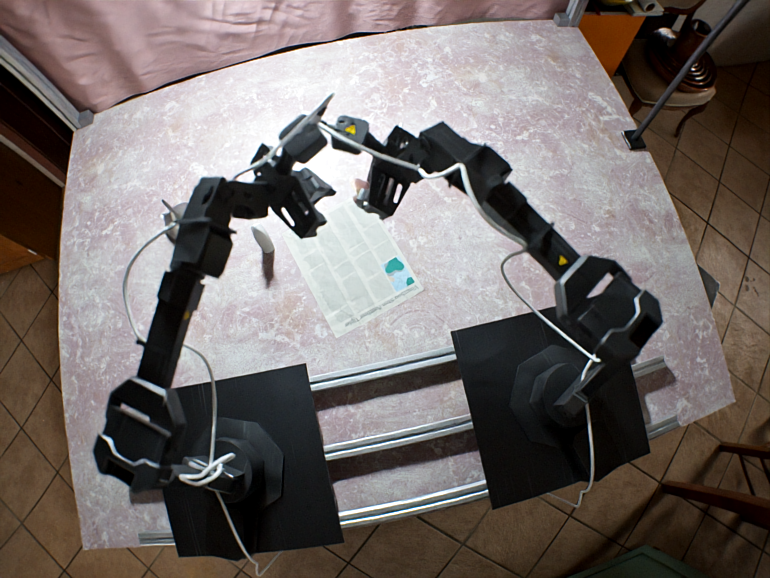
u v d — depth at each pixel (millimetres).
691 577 1120
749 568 1484
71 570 1531
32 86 922
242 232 1016
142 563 1552
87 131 1130
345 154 1068
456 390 910
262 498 810
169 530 817
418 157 557
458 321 950
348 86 1130
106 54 972
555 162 1056
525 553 1563
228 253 477
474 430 852
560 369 800
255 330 952
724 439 1648
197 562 1562
